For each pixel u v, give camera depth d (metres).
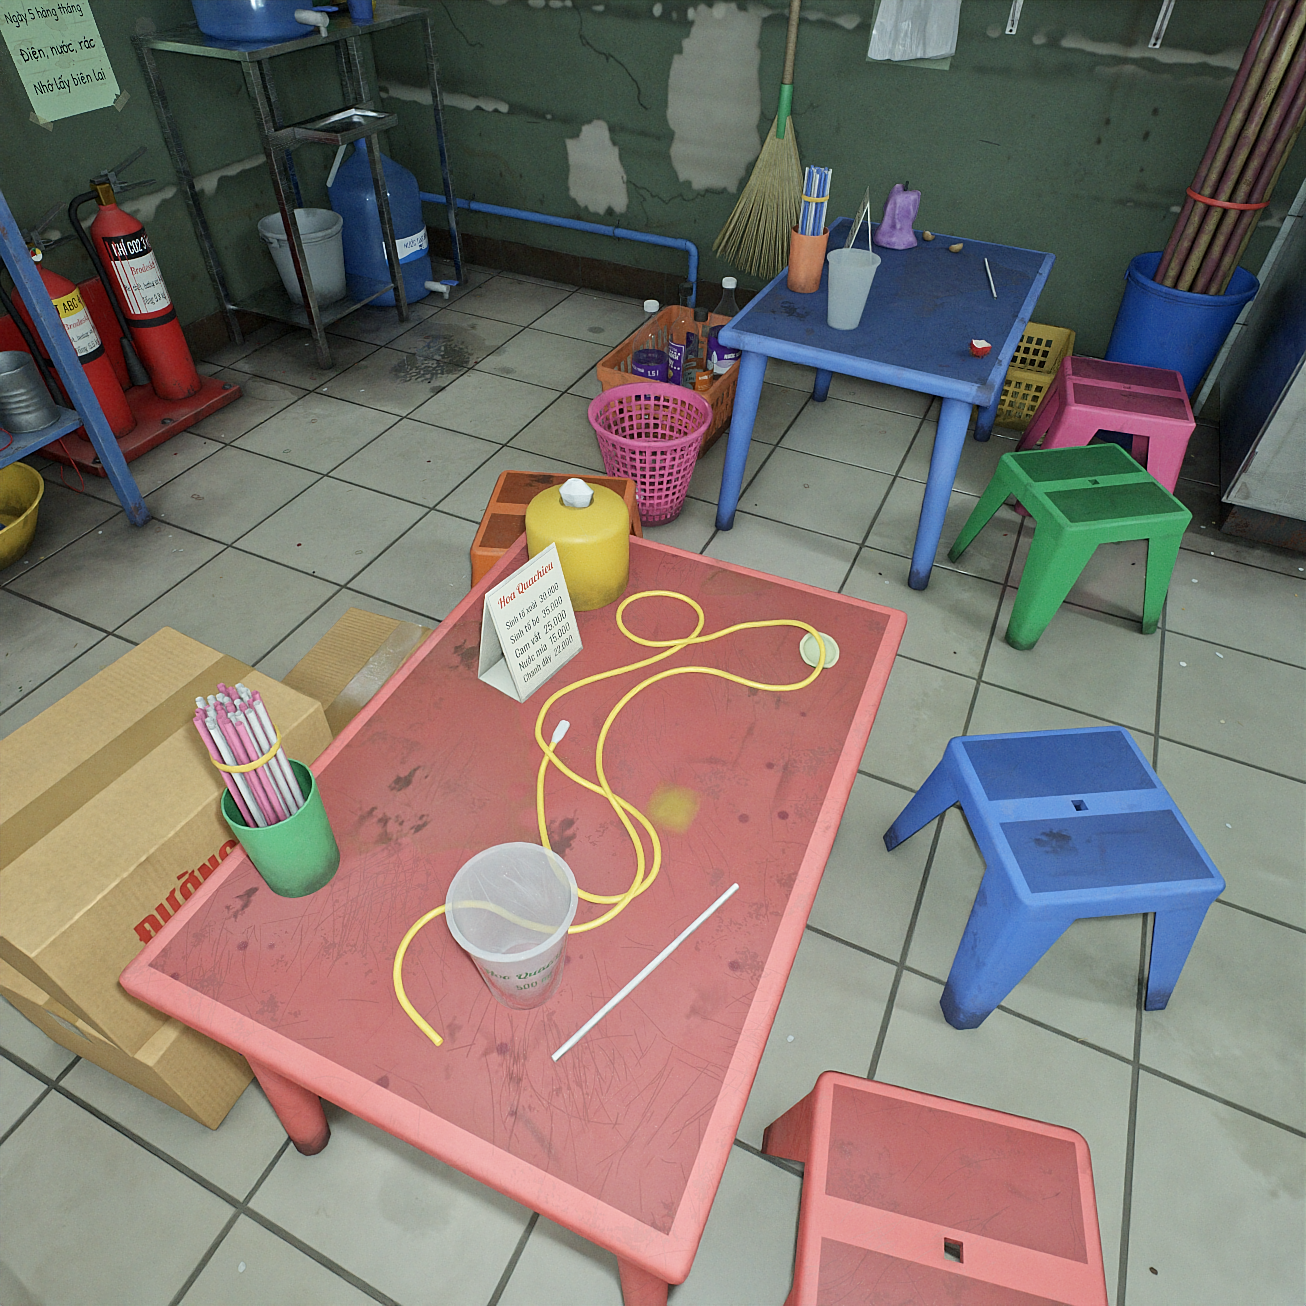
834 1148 0.793
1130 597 1.765
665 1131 0.628
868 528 1.922
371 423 2.207
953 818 1.369
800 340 1.571
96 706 0.951
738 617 1.029
